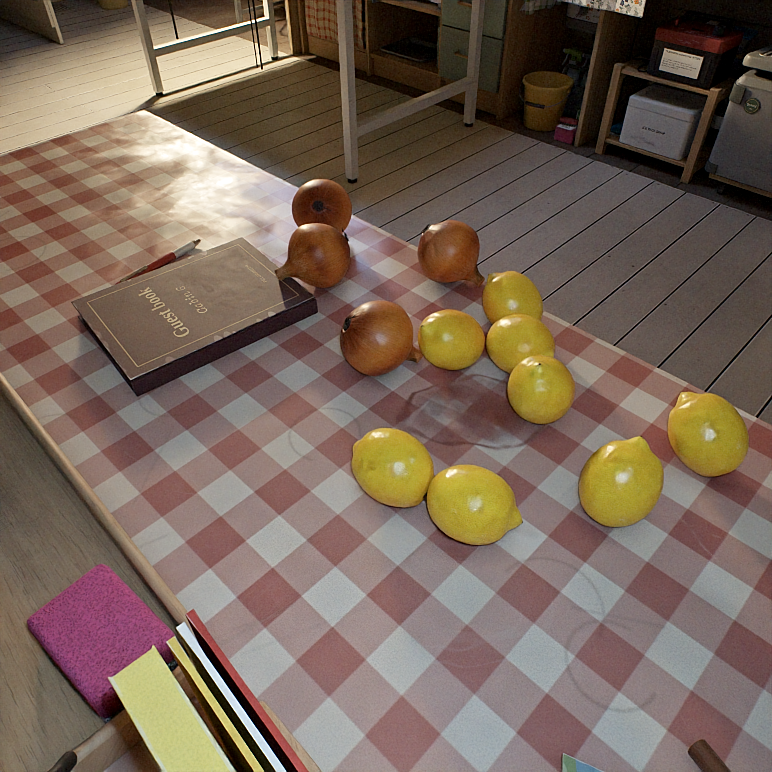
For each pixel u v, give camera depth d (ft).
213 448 1.969
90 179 3.260
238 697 0.991
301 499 1.831
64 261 2.720
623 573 1.658
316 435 2.005
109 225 2.932
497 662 1.495
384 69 11.256
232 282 2.477
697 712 1.414
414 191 8.323
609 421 2.042
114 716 1.370
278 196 3.121
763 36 8.570
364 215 7.885
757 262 7.101
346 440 1.990
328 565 1.679
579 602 1.601
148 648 1.385
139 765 1.345
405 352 2.088
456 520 1.611
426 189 8.361
